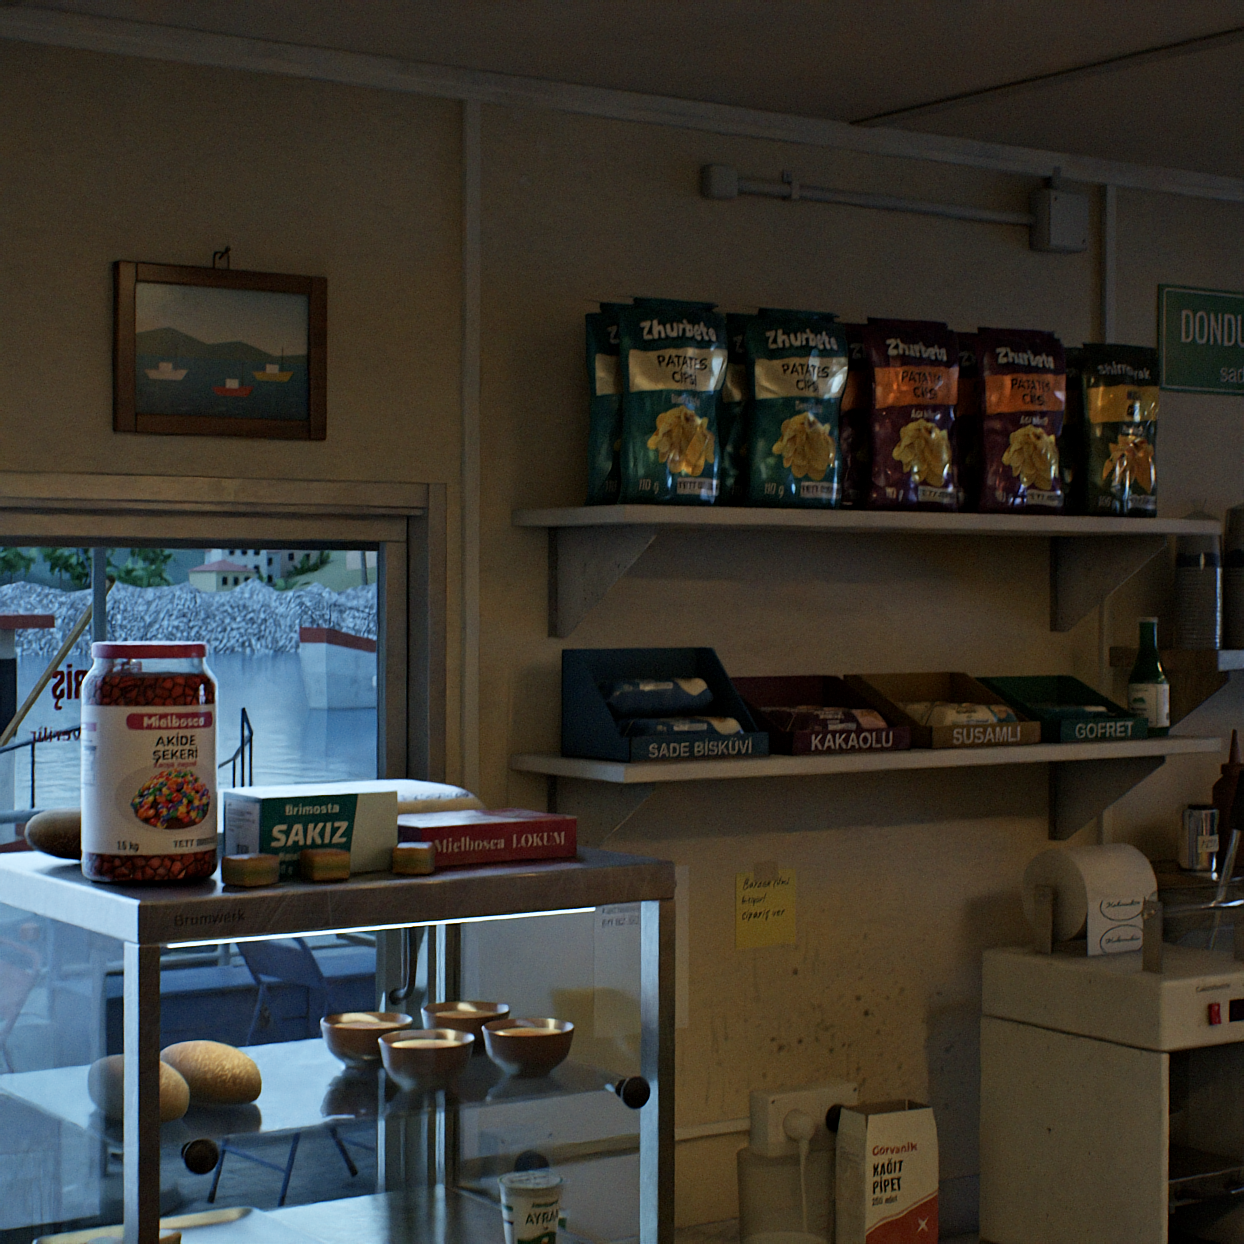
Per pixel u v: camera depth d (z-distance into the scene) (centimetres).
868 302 333.4
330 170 286.8
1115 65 290.0
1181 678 355.9
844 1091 327.0
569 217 305.8
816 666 329.0
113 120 271.5
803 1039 328.5
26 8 263.4
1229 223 373.7
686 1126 316.7
